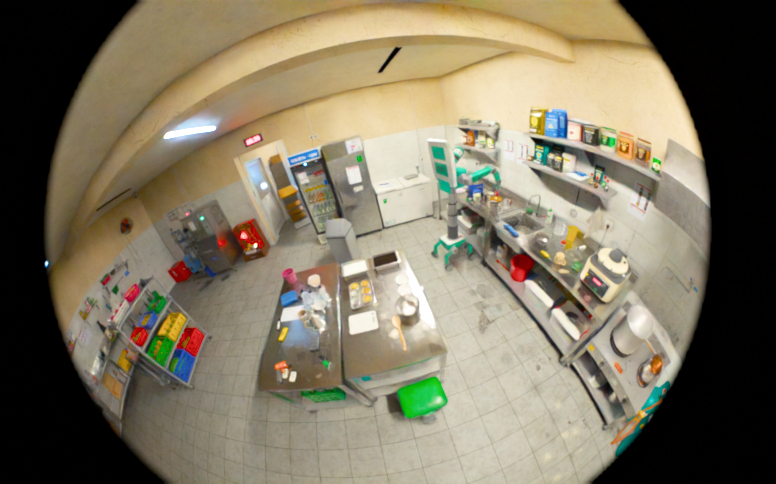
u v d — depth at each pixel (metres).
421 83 3.386
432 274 2.803
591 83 0.827
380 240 3.848
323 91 2.832
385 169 4.200
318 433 1.262
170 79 0.574
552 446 0.605
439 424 1.206
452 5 0.689
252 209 4.099
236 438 1.094
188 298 3.365
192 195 3.599
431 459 0.937
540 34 0.758
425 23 0.759
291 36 0.706
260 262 4.078
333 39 0.760
